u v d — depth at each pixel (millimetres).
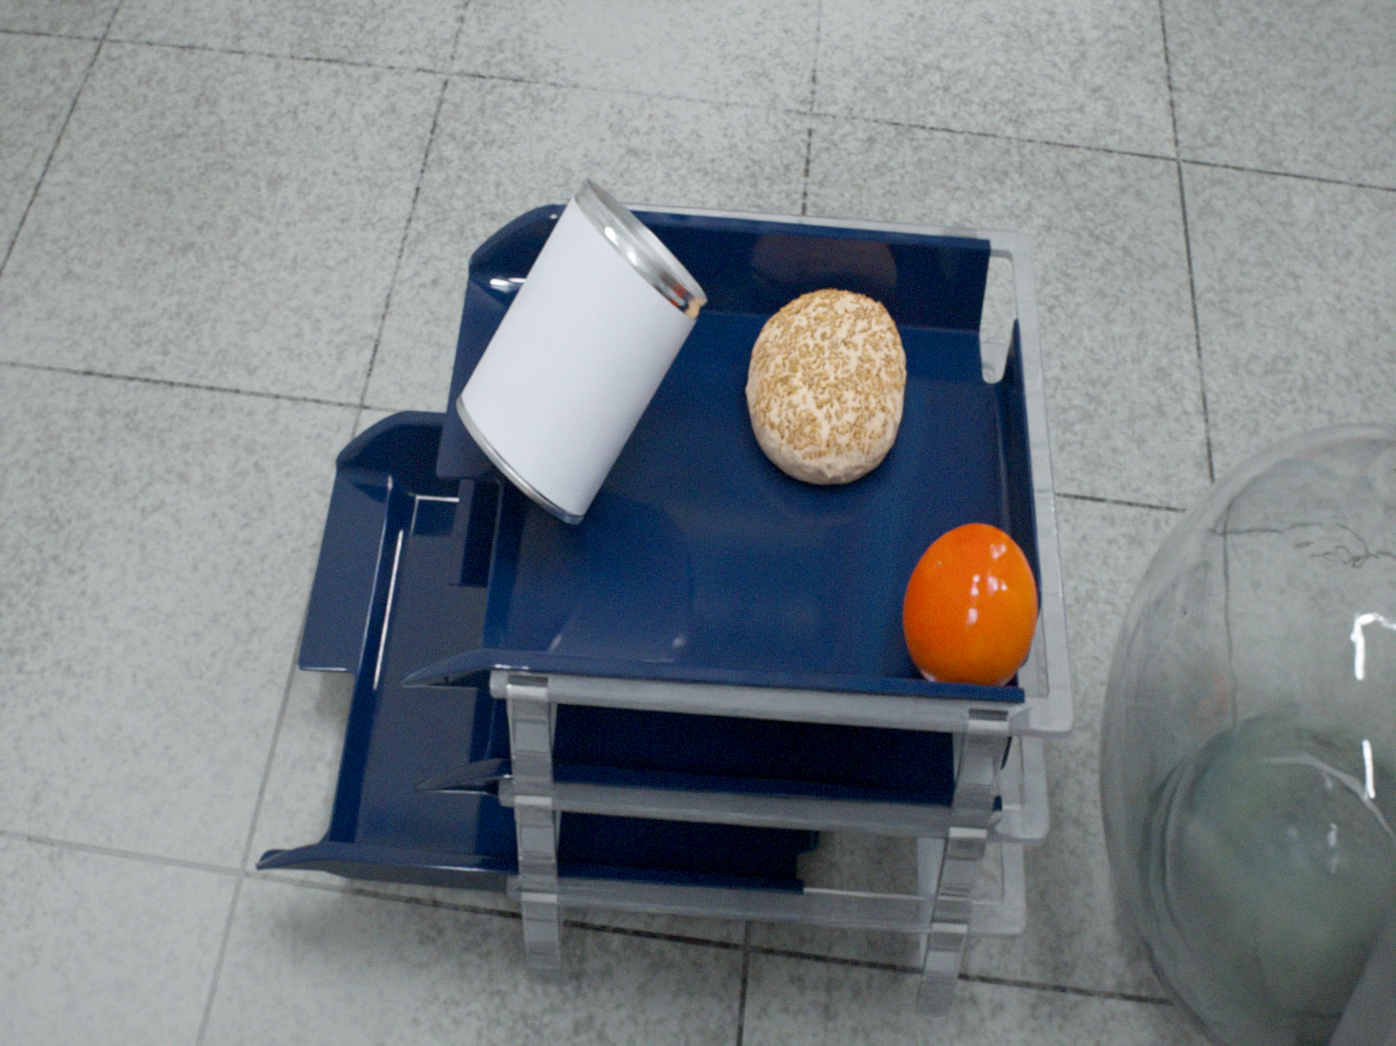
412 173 1339
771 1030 960
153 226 1300
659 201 1329
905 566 913
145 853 1008
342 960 975
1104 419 1218
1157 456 1200
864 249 990
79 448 1178
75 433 1185
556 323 856
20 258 1279
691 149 1363
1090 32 1462
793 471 936
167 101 1381
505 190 1331
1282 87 1431
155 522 1144
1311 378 1246
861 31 1452
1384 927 692
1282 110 1414
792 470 936
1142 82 1427
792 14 1462
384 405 1207
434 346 1239
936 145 1374
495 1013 961
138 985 962
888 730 942
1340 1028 735
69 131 1359
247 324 1246
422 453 1101
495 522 1003
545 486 868
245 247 1290
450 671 827
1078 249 1313
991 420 972
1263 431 1216
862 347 949
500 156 1352
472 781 875
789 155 1362
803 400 932
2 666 1077
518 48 1427
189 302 1257
